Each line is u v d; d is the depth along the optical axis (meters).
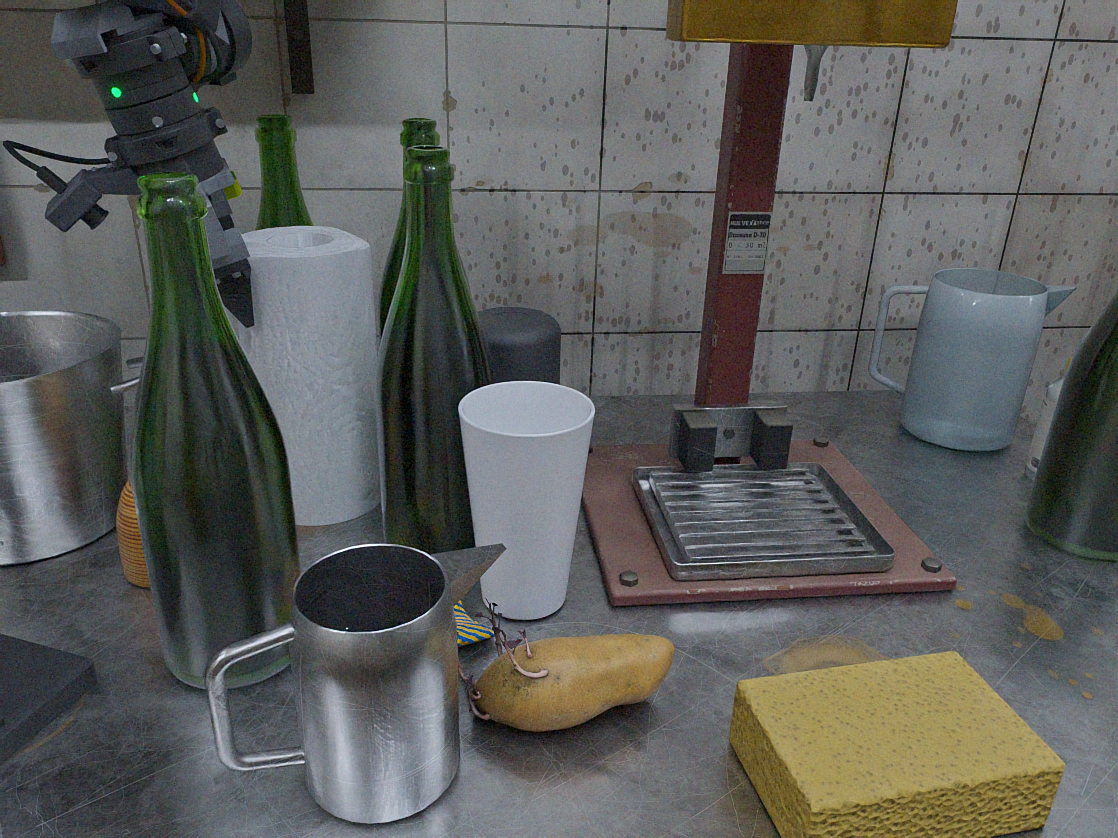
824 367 1.005
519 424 0.613
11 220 0.839
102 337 0.706
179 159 0.578
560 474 0.547
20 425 0.595
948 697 0.478
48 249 0.854
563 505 0.562
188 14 0.555
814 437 0.885
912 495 0.779
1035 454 0.803
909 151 0.913
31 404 0.594
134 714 0.511
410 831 0.443
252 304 0.621
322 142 0.843
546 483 0.545
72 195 0.571
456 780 0.473
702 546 0.644
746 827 0.450
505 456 0.534
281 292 0.625
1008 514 0.753
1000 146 0.922
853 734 0.451
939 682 0.489
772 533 0.666
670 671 0.558
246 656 0.410
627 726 0.513
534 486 0.544
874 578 0.638
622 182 0.892
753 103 0.655
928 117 0.901
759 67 0.645
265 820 0.446
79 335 0.717
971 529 0.728
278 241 0.675
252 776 0.472
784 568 0.631
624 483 0.760
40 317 0.714
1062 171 0.941
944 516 0.747
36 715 0.492
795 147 0.897
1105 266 0.994
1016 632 0.604
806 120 0.887
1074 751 0.505
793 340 0.987
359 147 0.848
